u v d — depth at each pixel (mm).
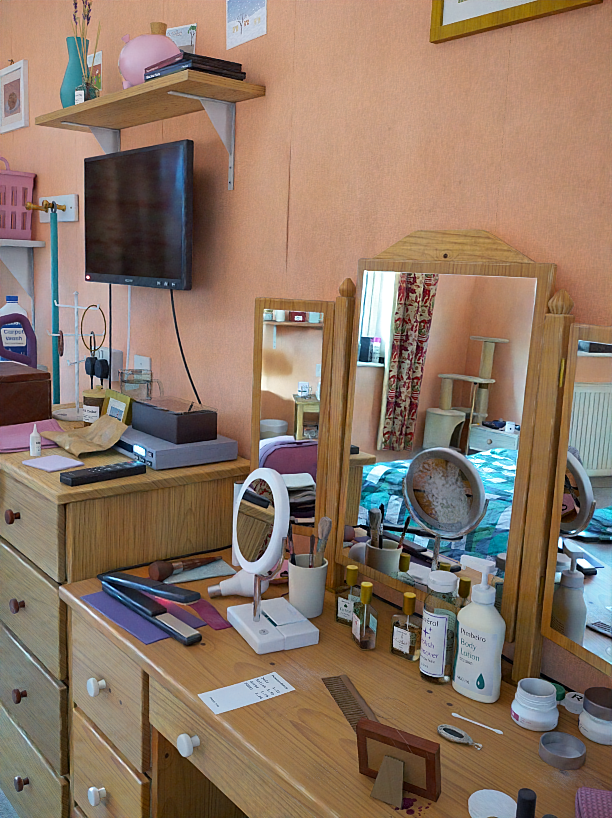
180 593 1282
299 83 1577
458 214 1296
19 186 2601
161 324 2082
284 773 971
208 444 1706
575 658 1191
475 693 1147
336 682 1180
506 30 1198
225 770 1098
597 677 1165
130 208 1927
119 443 1763
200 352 1944
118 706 1357
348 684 1174
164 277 1827
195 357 1964
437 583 1166
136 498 1585
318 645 1300
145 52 1751
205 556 1674
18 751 1799
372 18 1410
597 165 1101
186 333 1988
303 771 974
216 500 1711
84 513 1519
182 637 1277
